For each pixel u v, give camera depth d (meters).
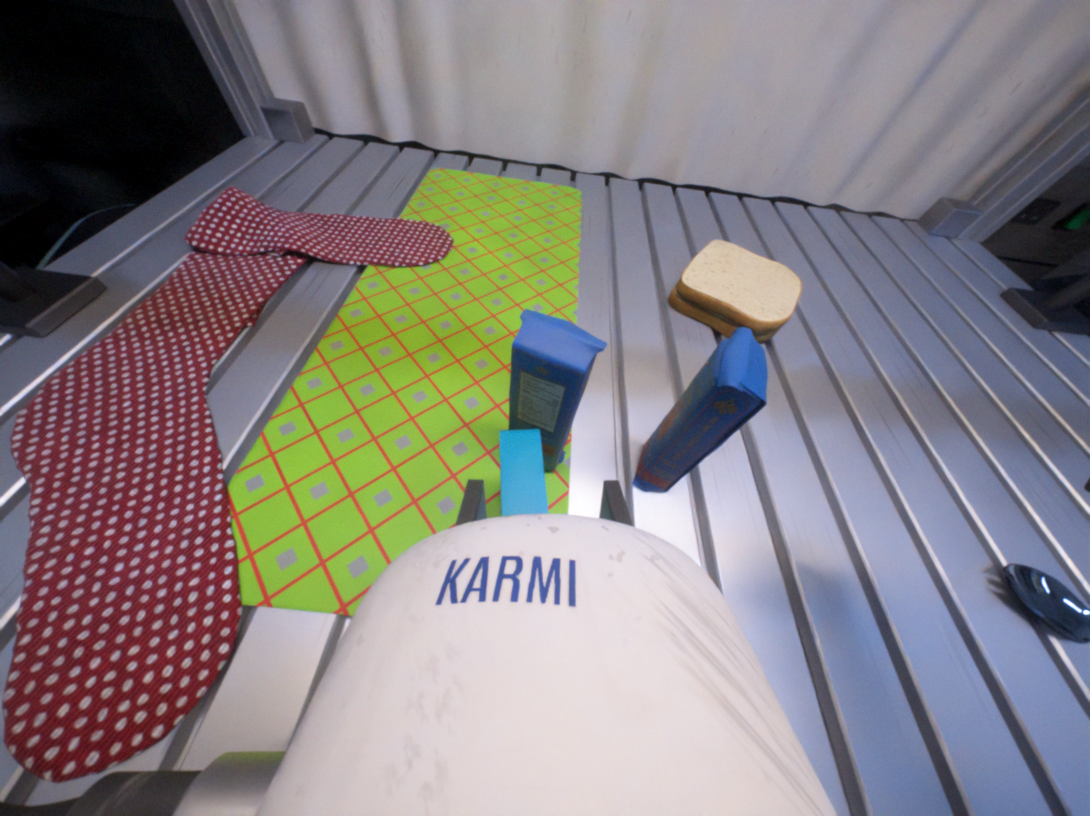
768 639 0.187
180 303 0.275
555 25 0.390
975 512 0.244
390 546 0.194
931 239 0.485
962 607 0.207
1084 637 0.200
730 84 0.419
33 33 0.580
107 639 0.159
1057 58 0.374
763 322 0.296
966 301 0.401
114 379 0.234
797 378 0.303
